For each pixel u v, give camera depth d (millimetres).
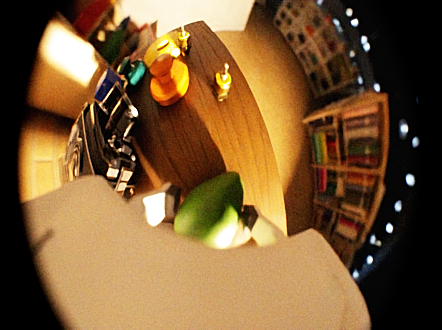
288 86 1209
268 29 1136
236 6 470
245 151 119
